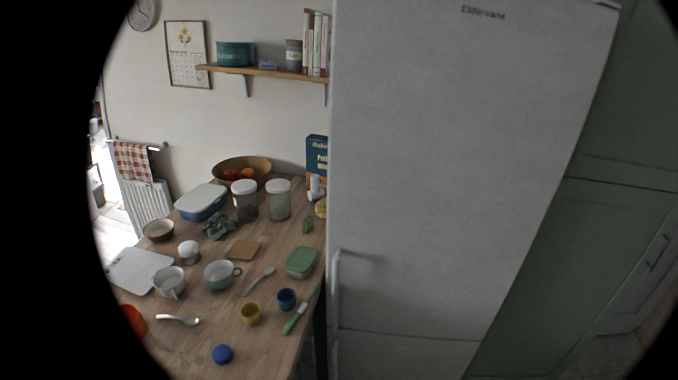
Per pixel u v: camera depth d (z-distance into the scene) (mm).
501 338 1093
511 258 774
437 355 1010
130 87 1235
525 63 544
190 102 1270
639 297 1548
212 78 1216
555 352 1149
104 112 1282
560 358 1176
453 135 618
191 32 1110
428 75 563
